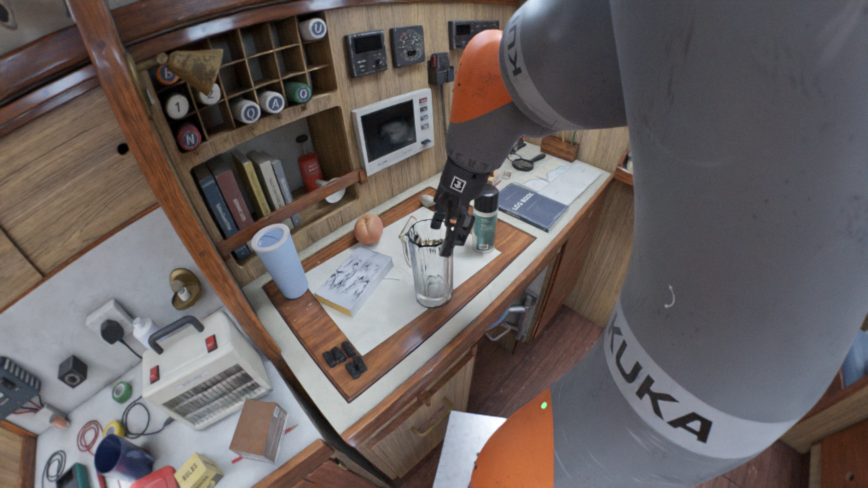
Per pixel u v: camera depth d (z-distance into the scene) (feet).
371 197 3.071
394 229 2.875
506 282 2.299
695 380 0.312
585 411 0.546
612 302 4.426
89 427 1.384
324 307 2.242
